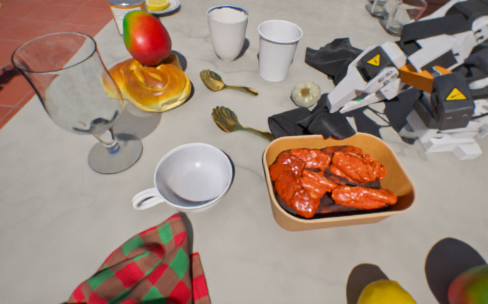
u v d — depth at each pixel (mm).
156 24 386
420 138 363
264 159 297
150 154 360
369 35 631
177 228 275
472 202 339
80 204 307
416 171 367
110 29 579
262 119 418
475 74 292
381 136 409
